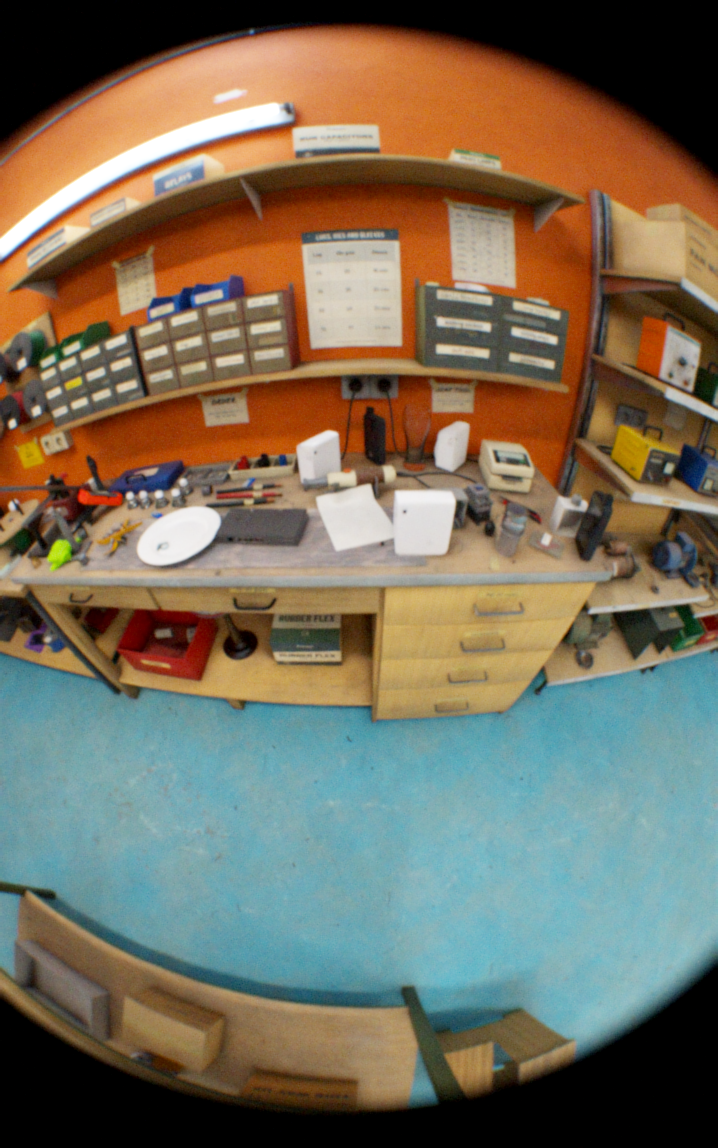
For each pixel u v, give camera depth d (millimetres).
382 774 1134
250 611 802
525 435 1013
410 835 943
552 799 941
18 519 933
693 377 463
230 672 1305
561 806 908
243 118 261
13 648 1376
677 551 885
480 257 622
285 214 567
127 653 1202
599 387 808
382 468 852
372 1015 325
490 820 938
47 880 609
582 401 845
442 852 877
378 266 681
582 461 931
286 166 361
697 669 1154
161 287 697
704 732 884
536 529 756
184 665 1190
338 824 996
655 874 512
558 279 612
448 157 386
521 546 713
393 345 852
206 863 859
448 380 918
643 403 797
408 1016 308
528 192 369
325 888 809
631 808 793
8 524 920
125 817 951
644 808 766
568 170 299
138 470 1086
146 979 341
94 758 1130
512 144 290
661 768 864
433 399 967
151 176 389
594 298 597
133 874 767
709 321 362
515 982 388
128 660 1248
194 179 371
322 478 846
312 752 1217
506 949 520
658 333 449
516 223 513
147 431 1057
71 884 643
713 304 245
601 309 618
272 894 786
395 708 1148
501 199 463
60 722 1240
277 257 668
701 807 620
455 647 866
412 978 498
